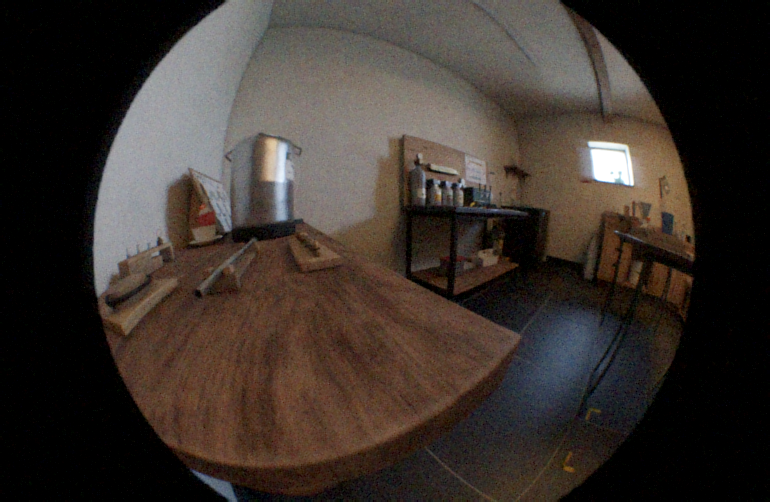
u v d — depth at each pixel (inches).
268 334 3.34
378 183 54.97
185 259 8.86
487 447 13.51
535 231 76.51
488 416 19.32
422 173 54.13
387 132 52.72
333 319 4.25
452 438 16.72
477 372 2.51
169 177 10.28
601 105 29.51
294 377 2.35
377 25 31.69
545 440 10.06
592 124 47.47
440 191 59.27
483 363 2.69
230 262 5.98
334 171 47.39
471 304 58.07
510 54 36.01
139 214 5.11
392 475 11.13
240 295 4.93
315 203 46.60
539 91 54.06
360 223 54.55
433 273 64.27
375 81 45.83
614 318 29.04
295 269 7.91
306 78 35.00
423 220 66.61
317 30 28.10
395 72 48.12
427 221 67.67
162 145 6.55
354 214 53.04
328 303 5.03
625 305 31.31
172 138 8.23
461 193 64.76
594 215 65.46
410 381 2.48
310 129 40.92
